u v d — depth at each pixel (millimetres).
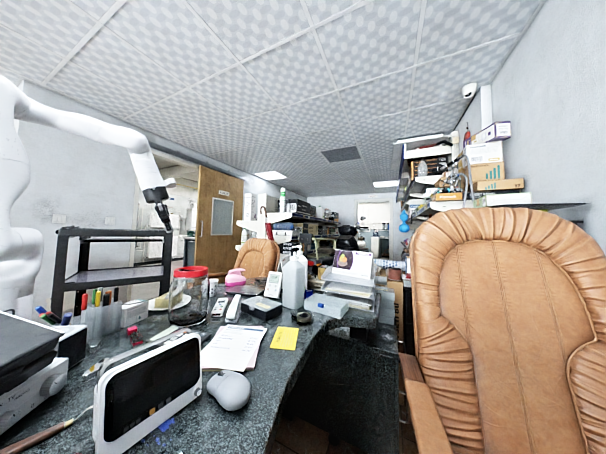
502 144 1452
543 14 1058
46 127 1807
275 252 1805
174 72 1584
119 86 1759
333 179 4742
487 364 627
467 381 614
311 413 1019
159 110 2107
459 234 748
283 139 2709
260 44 1325
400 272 1323
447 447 400
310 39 1282
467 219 759
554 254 642
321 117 2161
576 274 609
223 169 3630
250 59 1442
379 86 1680
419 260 767
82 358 507
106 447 291
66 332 481
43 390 372
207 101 1932
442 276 744
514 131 1311
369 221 8937
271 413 378
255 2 1080
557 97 972
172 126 2436
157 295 3056
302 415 1041
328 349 1001
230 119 2246
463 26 1178
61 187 1888
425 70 1503
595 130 792
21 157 540
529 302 637
